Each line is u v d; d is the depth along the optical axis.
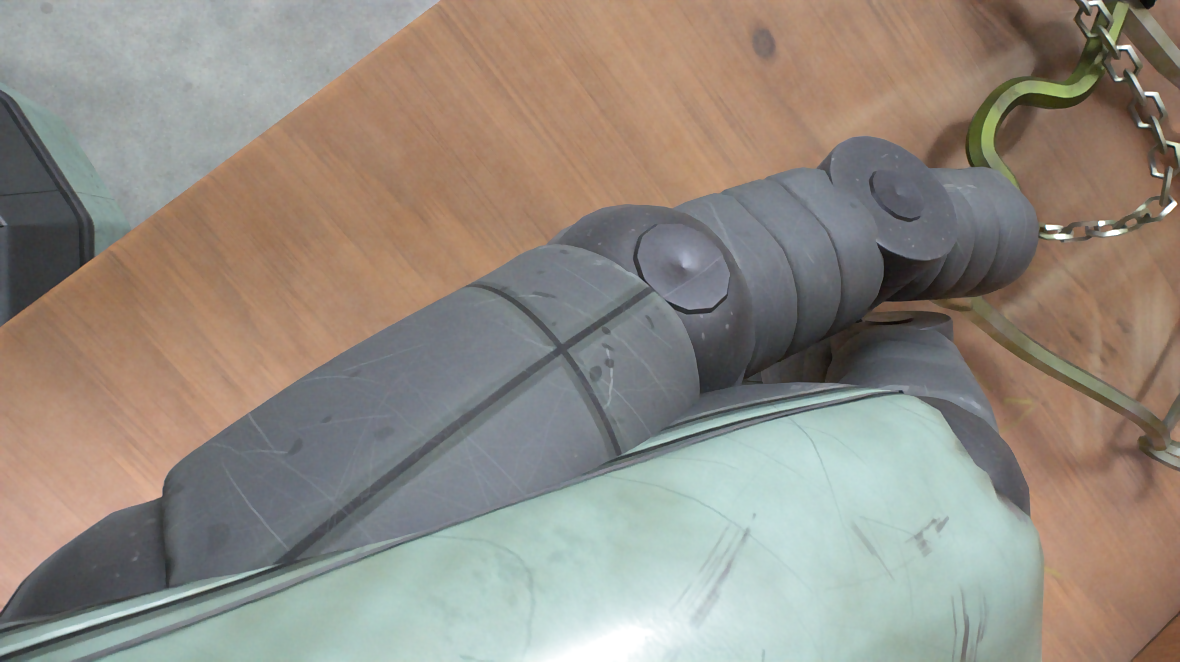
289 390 0.063
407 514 0.052
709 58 0.291
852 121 0.306
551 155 0.282
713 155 0.295
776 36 0.296
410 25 0.268
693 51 0.290
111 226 0.932
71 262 0.852
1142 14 0.301
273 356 0.267
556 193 0.283
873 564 0.058
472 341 0.063
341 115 0.265
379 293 0.273
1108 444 0.344
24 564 0.256
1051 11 0.321
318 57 1.075
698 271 0.082
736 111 0.295
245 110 1.061
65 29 1.008
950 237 0.105
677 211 0.088
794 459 0.062
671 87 0.289
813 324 0.095
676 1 0.287
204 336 0.262
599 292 0.073
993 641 0.063
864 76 0.305
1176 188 0.341
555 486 0.057
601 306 0.071
